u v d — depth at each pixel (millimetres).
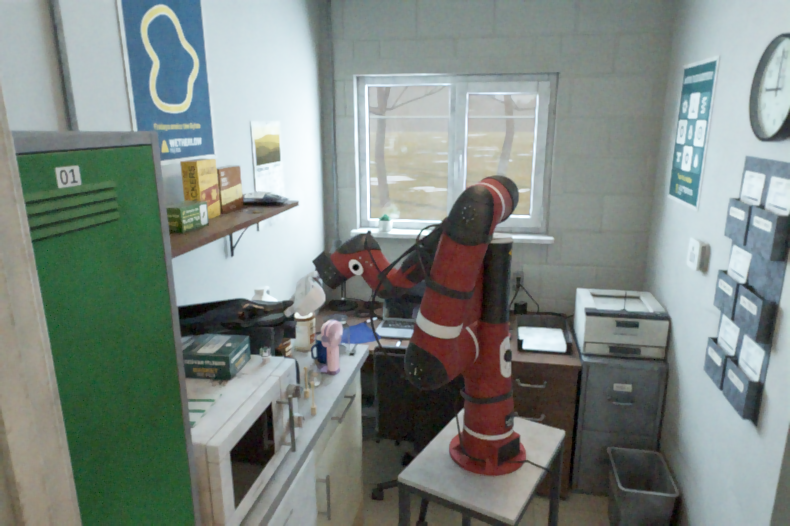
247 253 2285
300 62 2764
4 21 1151
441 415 2326
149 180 915
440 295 1198
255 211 1869
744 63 1870
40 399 585
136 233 889
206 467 1173
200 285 1939
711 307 2055
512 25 2836
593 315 2579
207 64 1914
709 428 2022
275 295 2589
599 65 2808
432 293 1210
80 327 780
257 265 2383
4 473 547
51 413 600
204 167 1711
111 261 835
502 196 1186
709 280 2087
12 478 547
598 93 2842
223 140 2050
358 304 3295
